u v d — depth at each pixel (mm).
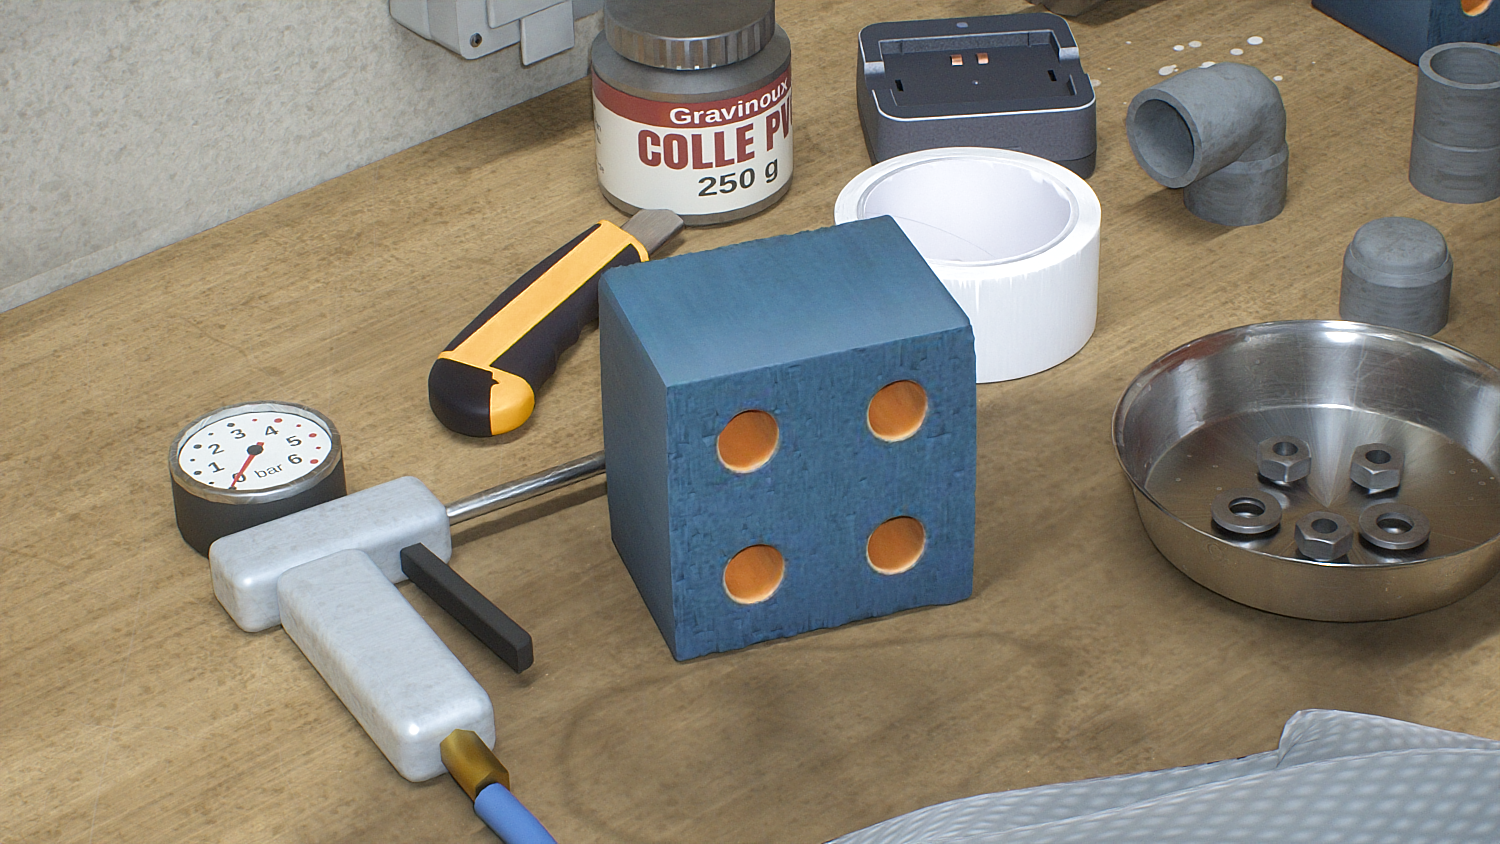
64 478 1201
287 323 1287
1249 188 1323
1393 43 1451
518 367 1222
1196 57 1455
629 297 1086
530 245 1332
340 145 1384
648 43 1303
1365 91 1425
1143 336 1265
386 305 1296
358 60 1371
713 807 1041
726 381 1047
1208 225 1334
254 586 1107
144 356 1269
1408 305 1249
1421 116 1337
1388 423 1190
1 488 1197
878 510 1094
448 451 1210
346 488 1178
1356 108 1413
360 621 1082
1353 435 1185
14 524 1178
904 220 1294
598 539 1162
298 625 1097
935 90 1374
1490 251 1312
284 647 1114
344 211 1358
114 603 1137
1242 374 1193
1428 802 975
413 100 1400
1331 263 1307
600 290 1101
